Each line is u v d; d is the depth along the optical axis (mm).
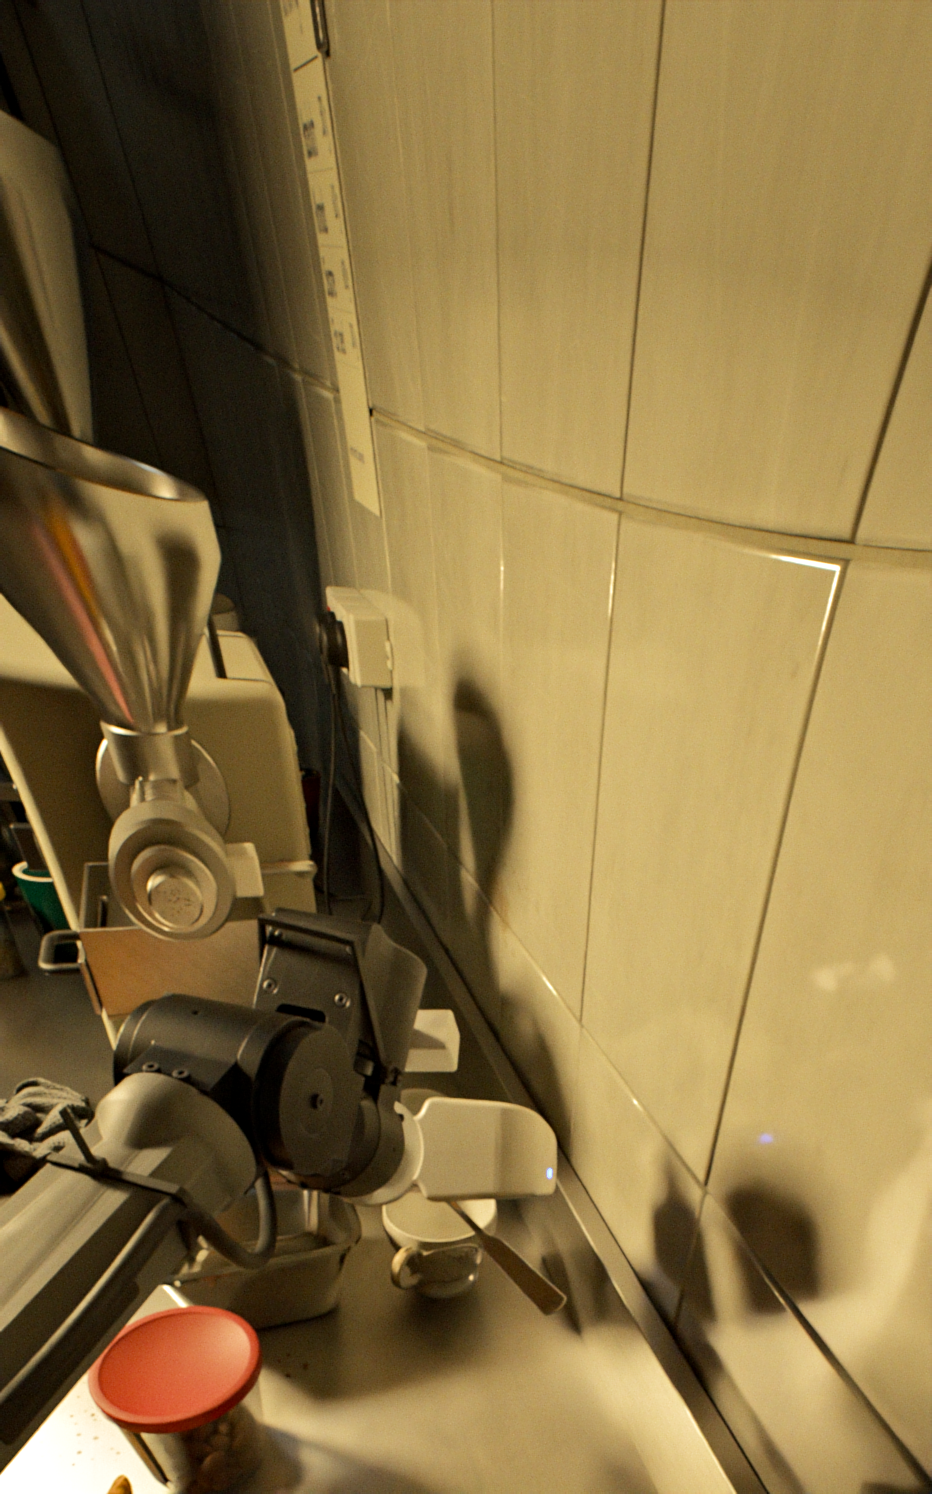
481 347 582
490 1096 825
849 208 306
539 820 616
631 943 508
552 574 524
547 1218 714
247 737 750
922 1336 328
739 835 382
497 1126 471
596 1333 645
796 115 328
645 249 406
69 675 705
